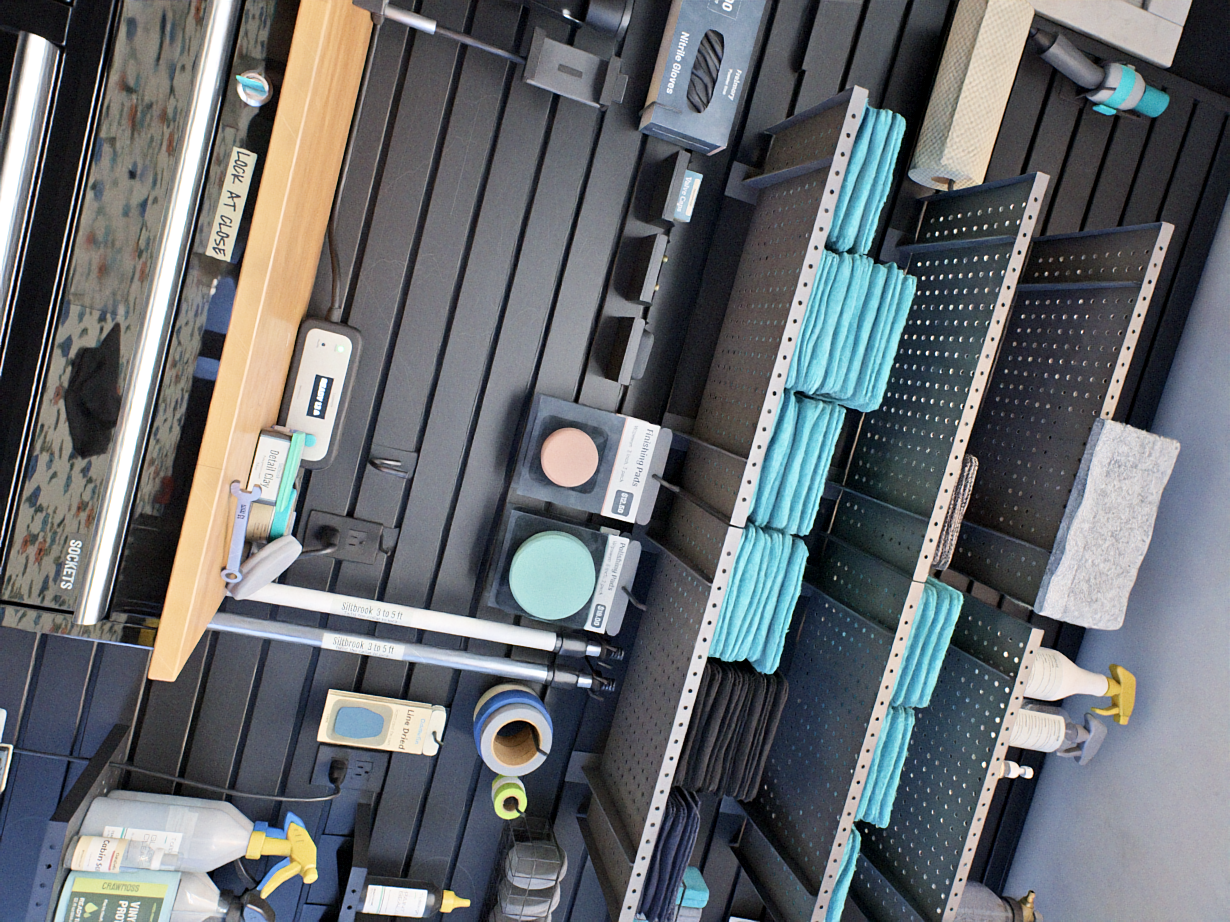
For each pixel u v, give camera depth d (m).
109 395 0.883
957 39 1.422
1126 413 1.719
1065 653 1.770
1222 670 1.503
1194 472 1.636
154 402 0.895
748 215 1.481
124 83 0.847
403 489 1.427
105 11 0.835
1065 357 1.469
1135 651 1.666
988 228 1.368
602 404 1.470
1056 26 1.561
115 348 0.878
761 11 1.353
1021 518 1.478
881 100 1.521
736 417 1.344
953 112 1.409
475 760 1.509
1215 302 1.679
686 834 1.291
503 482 1.464
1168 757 1.558
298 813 1.450
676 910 1.531
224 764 1.411
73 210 0.856
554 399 1.370
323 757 1.440
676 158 1.352
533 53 1.241
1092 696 1.732
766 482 1.259
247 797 1.427
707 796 1.626
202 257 0.885
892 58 1.515
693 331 1.488
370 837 1.487
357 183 1.330
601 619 1.416
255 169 0.884
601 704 1.549
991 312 1.313
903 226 1.551
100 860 1.137
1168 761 1.556
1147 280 1.329
